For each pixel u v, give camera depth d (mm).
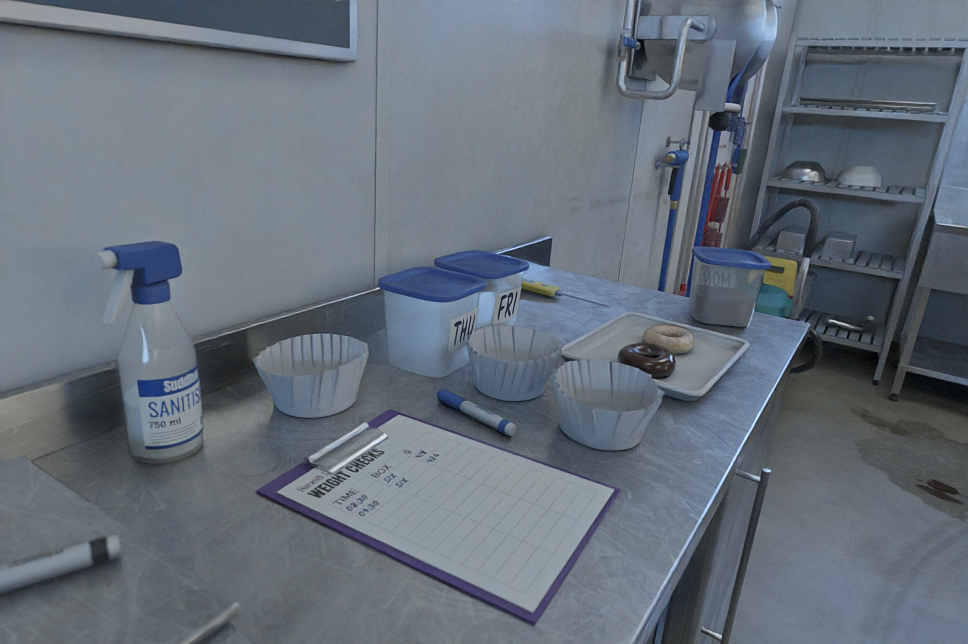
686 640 1018
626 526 645
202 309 841
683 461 772
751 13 1638
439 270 1030
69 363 714
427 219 1202
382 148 1053
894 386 3173
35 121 633
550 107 1499
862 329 3486
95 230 705
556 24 1434
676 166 2182
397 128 1075
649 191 2227
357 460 720
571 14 1480
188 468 692
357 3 941
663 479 732
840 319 3711
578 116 1632
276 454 729
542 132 1494
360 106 993
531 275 1558
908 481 2474
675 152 2165
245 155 842
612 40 1696
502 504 659
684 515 669
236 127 821
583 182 1750
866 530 2157
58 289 687
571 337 1160
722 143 2871
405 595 537
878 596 1858
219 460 710
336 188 991
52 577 442
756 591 1845
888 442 2770
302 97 897
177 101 748
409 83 1074
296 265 959
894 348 3726
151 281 652
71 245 687
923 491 2413
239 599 521
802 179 3406
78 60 652
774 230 3941
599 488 698
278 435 769
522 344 997
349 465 709
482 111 1271
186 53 744
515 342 998
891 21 3384
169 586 445
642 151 2078
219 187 820
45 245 666
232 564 558
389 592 539
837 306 3847
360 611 517
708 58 1704
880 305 3720
